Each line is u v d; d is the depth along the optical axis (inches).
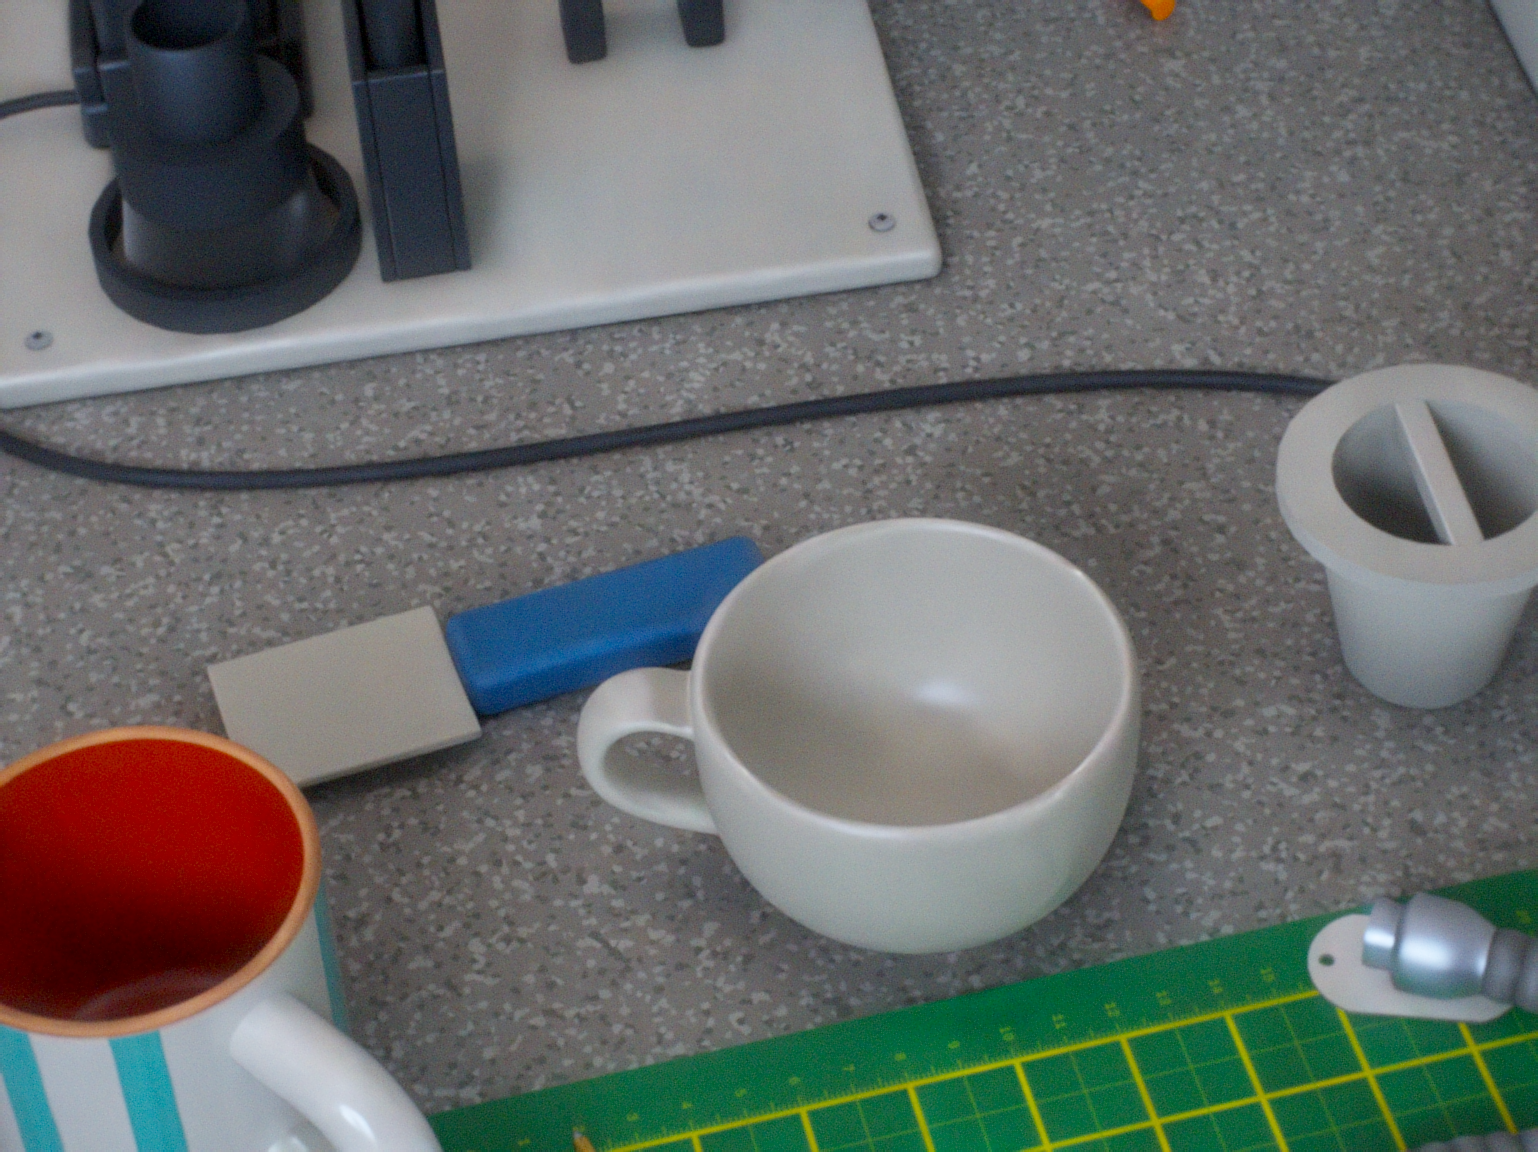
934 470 39.88
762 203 42.49
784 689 36.15
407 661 37.76
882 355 41.25
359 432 40.80
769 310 41.89
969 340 41.35
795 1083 34.03
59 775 33.13
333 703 37.40
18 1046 31.02
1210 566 38.62
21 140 44.07
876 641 36.43
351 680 37.61
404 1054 34.62
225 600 39.04
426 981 35.23
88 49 43.27
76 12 43.80
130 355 41.19
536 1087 34.27
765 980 35.02
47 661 38.54
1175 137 43.72
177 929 34.71
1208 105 44.12
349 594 39.01
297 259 41.67
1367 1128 33.33
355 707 37.34
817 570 35.66
